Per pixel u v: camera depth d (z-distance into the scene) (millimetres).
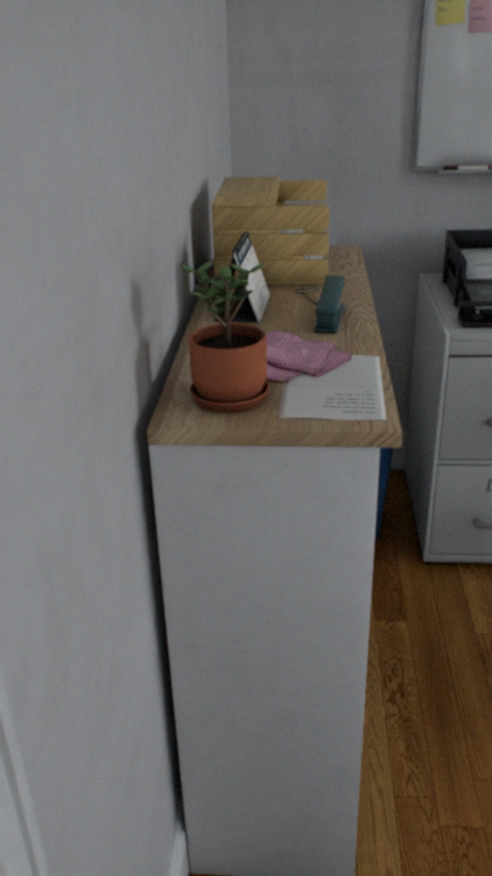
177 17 1333
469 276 2038
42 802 678
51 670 698
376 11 2086
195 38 1546
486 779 1619
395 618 2056
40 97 655
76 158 759
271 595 1135
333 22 2105
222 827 1389
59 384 713
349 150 2255
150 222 1120
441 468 2087
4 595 587
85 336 796
